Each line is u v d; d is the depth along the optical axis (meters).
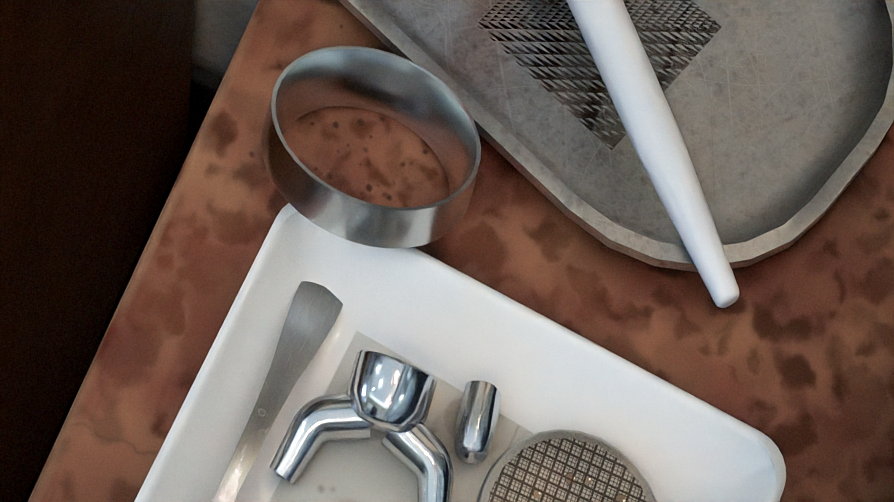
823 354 0.721
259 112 0.732
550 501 0.673
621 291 0.721
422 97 0.731
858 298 0.731
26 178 1.212
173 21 1.422
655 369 0.711
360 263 0.702
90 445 0.676
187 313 0.699
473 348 0.696
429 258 0.699
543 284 0.719
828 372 0.718
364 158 0.730
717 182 0.741
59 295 1.372
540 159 0.732
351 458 0.679
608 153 0.740
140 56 1.368
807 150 0.751
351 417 0.667
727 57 0.762
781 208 0.736
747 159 0.746
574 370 0.694
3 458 1.372
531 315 0.695
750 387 0.713
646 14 0.766
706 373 0.713
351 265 0.702
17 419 1.374
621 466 0.681
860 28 0.771
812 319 0.726
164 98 1.470
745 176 0.743
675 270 0.727
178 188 0.718
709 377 0.712
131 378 0.687
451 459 0.683
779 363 0.718
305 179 0.683
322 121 0.734
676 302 0.722
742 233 0.730
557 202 0.719
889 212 0.747
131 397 0.684
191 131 1.624
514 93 0.745
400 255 0.700
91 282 1.444
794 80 0.762
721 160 0.745
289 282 0.697
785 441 0.706
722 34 0.766
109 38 1.283
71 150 1.284
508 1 0.761
